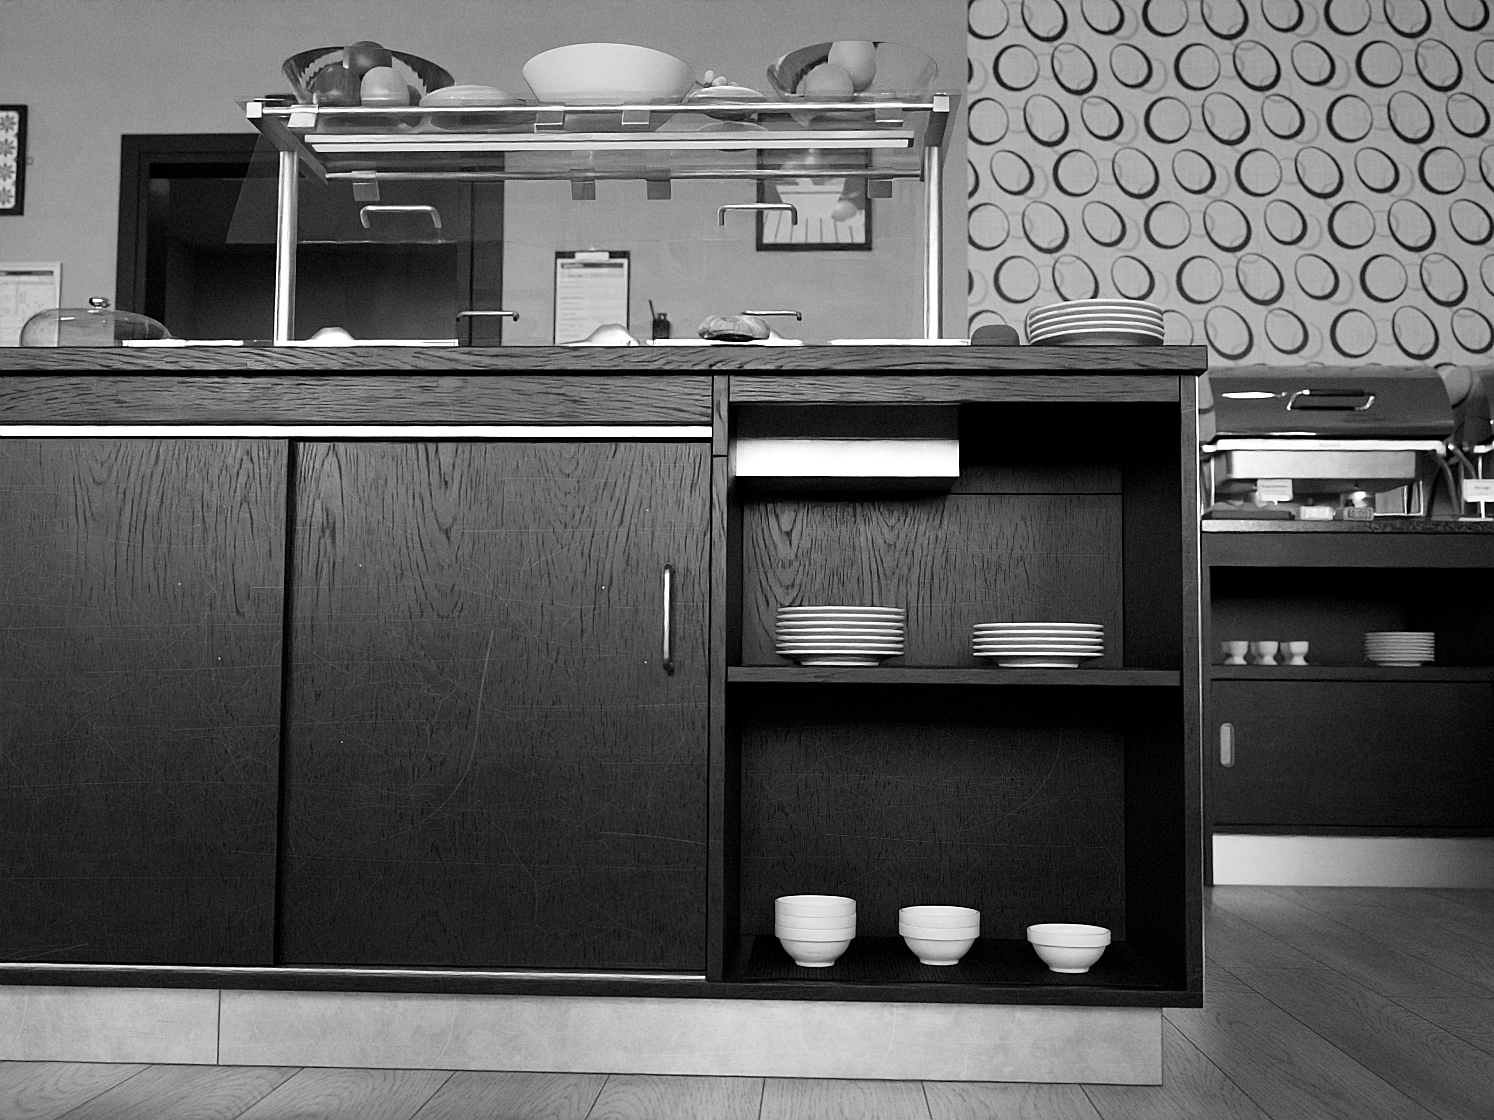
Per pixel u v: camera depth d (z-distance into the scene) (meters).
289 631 2.073
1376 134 4.806
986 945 2.257
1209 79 4.843
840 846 2.351
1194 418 1.992
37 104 5.024
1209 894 3.851
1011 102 4.869
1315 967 2.839
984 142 4.864
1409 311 4.763
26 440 2.088
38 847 2.048
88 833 2.046
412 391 2.044
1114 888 2.327
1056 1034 1.985
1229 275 4.797
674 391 2.027
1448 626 4.375
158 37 5.020
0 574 2.076
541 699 2.050
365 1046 2.027
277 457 2.069
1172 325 4.795
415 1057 2.023
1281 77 4.833
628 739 2.041
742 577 2.387
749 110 2.388
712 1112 1.832
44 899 2.043
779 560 2.386
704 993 1.971
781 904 2.073
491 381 2.040
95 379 2.066
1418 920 3.442
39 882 2.045
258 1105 1.844
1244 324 4.784
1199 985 1.942
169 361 2.042
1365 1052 2.170
